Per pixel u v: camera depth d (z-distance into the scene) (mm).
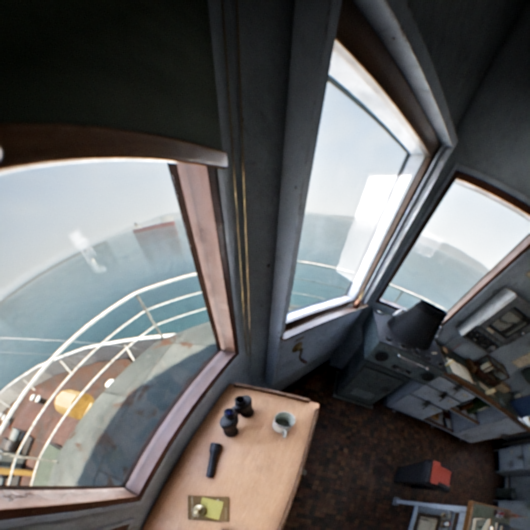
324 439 1650
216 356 660
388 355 887
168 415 594
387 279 644
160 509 659
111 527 421
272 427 742
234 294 393
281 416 714
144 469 546
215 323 513
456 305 575
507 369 699
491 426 1041
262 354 898
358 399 1697
